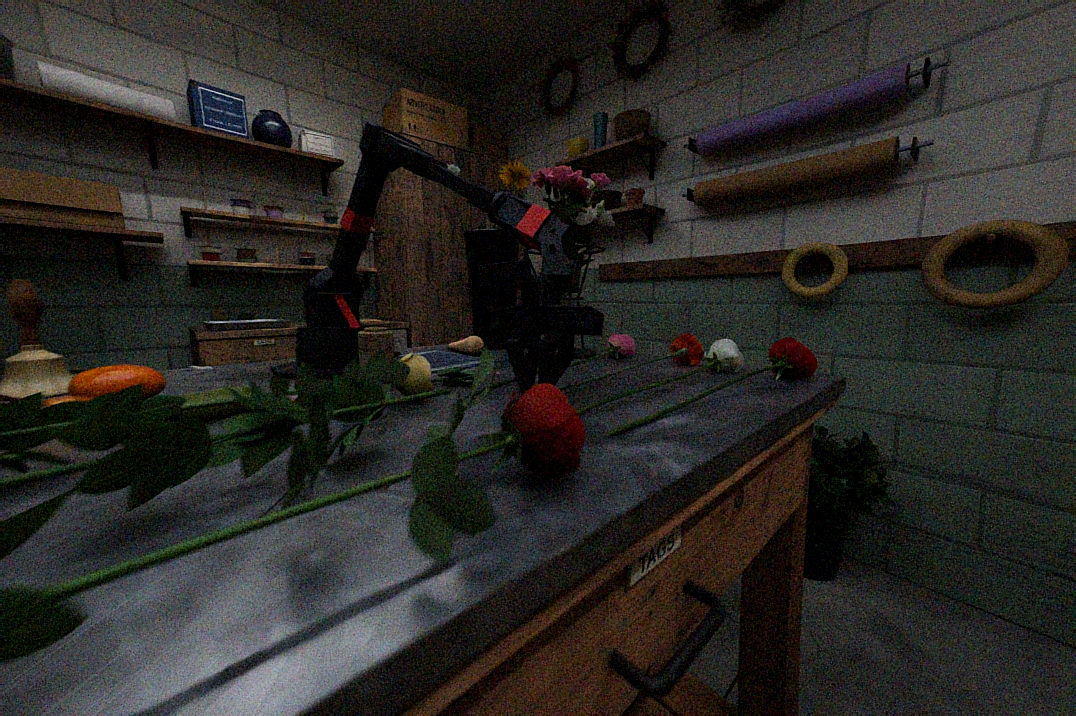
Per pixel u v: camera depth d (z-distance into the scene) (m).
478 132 2.618
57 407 0.335
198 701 0.139
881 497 1.283
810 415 0.535
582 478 0.301
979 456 1.335
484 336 1.049
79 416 0.329
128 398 0.337
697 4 1.858
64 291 1.786
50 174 1.746
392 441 0.382
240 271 2.169
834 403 0.642
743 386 0.600
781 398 0.527
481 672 0.189
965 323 1.328
